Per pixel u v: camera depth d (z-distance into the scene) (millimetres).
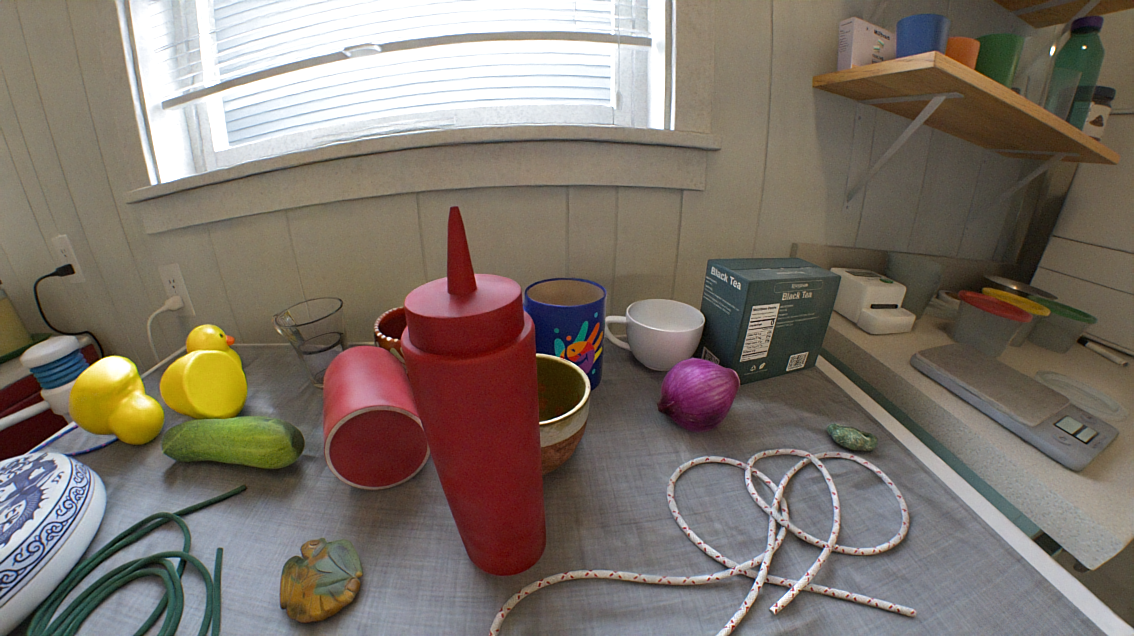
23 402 315
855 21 332
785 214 529
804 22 393
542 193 494
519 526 166
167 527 167
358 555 187
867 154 487
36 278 418
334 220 478
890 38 341
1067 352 347
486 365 120
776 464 260
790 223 537
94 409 188
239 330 536
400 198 477
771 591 163
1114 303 335
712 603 163
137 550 144
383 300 539
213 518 185
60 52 271
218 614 126
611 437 305
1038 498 163
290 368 389
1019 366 324
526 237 519
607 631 154
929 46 257
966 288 616
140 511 171
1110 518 118
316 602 143
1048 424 201
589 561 197
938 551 156
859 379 405
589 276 552
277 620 135
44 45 258
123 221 413
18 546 89
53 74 281
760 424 309
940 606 125
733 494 238
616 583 181
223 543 170
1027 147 380
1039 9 311
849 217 537
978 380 275
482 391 124
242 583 149
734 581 174
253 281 500
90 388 183
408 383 282
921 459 235
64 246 404
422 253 516
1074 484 151
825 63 420
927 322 477
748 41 409
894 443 259
